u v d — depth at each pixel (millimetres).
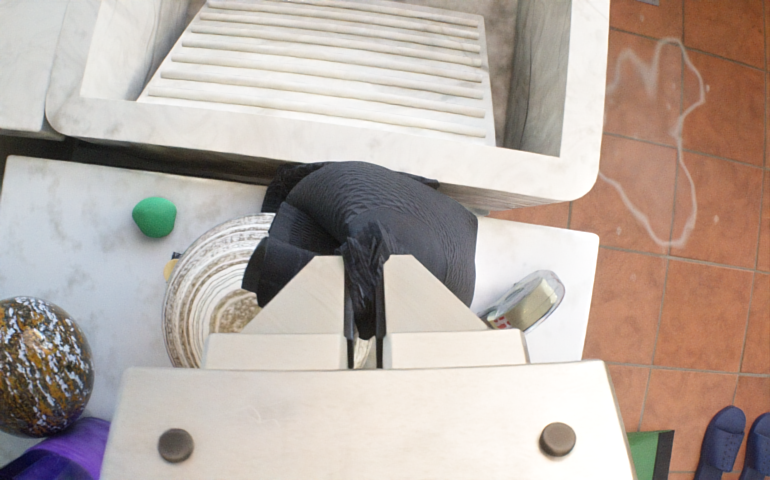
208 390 110
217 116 530
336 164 374
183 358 411
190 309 404
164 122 530
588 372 112
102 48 556
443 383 112
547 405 108
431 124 584
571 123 532
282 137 530
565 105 532
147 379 112
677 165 1418
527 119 663
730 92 1419
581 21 533
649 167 1415
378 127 582
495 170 531
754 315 1412
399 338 132
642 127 1417
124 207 559
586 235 561
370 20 720
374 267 158
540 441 102
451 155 531
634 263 1412
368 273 156
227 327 393
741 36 1421
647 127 1417
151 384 111
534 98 642
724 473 1408
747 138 1418
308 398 110
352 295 153
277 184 554
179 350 412
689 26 1421
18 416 439
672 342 1411
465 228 464
